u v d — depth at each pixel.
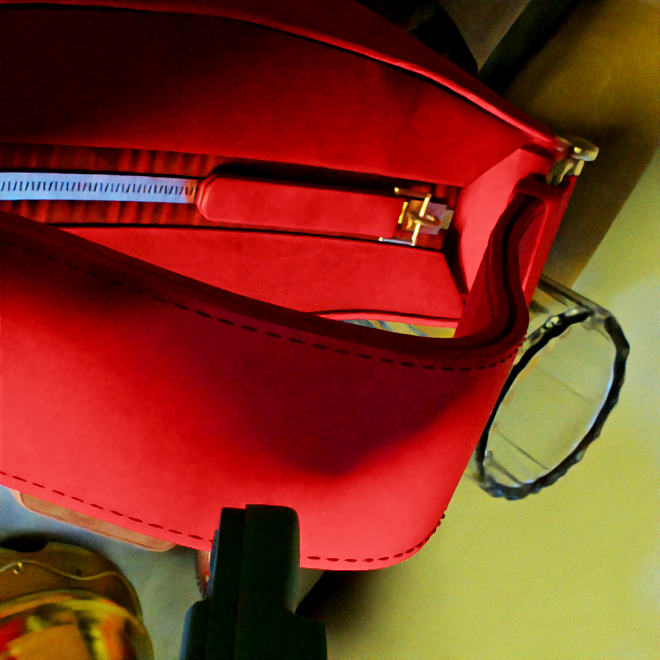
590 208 0.578
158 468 0.190
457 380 0.182
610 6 0.589
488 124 0.339
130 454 0.189
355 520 0.198
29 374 0.186
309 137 0.315
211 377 0.177
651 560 0.660
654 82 0.581
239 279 0.328
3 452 0.196
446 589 0.720
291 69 0.307
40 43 0.254
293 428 0.182
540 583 0.689
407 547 0.212
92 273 0.172
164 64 0.281
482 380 0.187
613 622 0.656
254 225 0.318
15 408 0.190
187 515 0.195
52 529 0.576
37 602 0.538
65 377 0.184
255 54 0.300
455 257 0.368
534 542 0.703
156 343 0.176
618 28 0.581
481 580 0.710
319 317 0.176
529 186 0.298
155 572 0.640
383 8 0.449
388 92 0.328
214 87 0.294
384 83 0.327
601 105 0.573
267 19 0.298
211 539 0.199
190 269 0.316
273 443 0.184
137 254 0.301
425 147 0.336
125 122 0.278
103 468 0.193
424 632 0.715
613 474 0.695
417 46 0.360
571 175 0.336
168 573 0.648
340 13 0.340
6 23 0.245
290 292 0.343
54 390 0.186
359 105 0.323
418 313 0.363
